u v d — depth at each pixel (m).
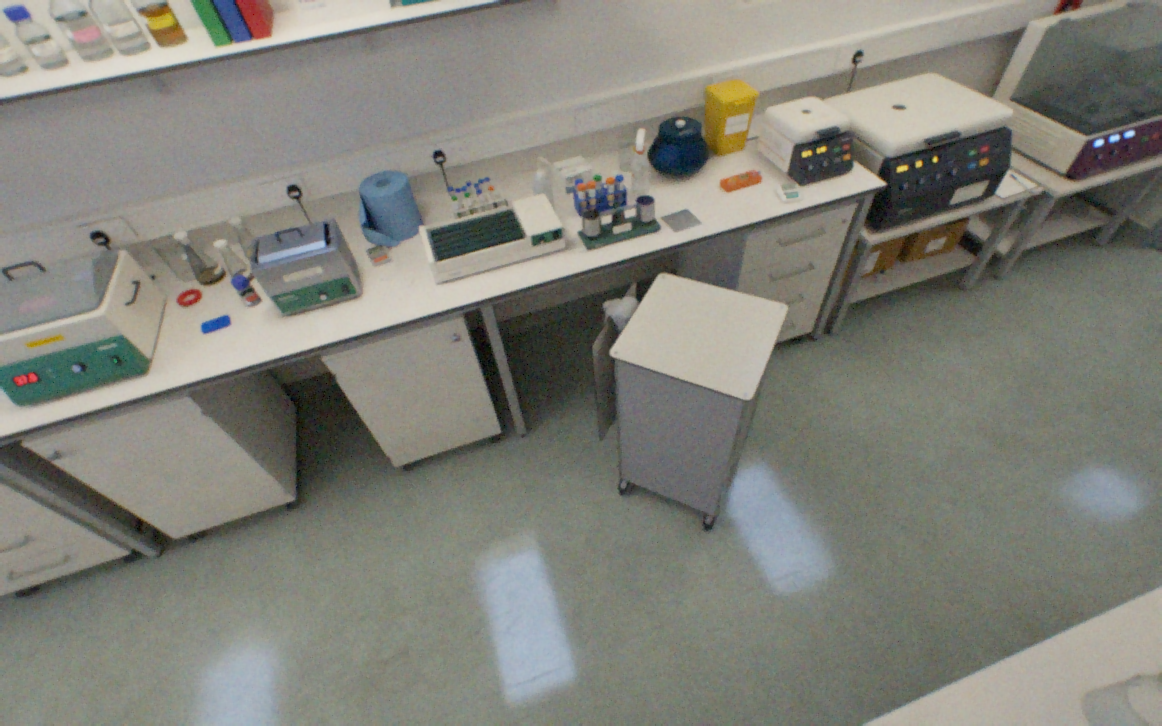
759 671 1.872
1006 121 2.239
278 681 1.966
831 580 2.047
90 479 1.889
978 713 1.004
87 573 2.291
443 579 2.160
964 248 3.194
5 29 1.534
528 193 2.257
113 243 1.963
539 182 2.306
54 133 1.736
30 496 1.868
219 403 1.959
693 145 2.141
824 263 2.383
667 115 2.401
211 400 1.911
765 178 2.197
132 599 2.203
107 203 1.926
